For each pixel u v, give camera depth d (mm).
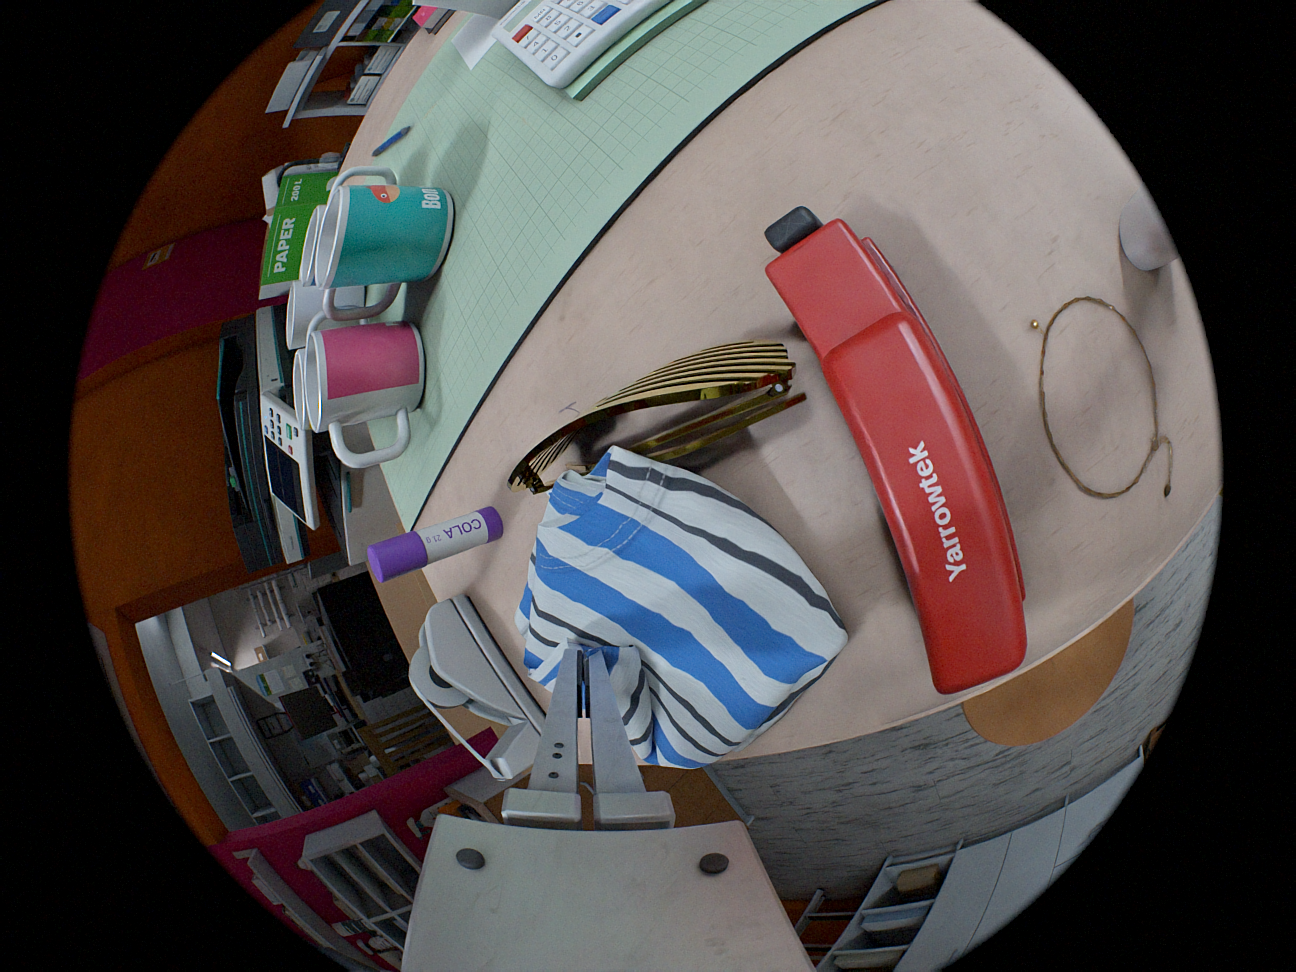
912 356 100
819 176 133
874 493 153
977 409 121
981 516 91
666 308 191
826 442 162
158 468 840
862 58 95
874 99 104
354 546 1140
